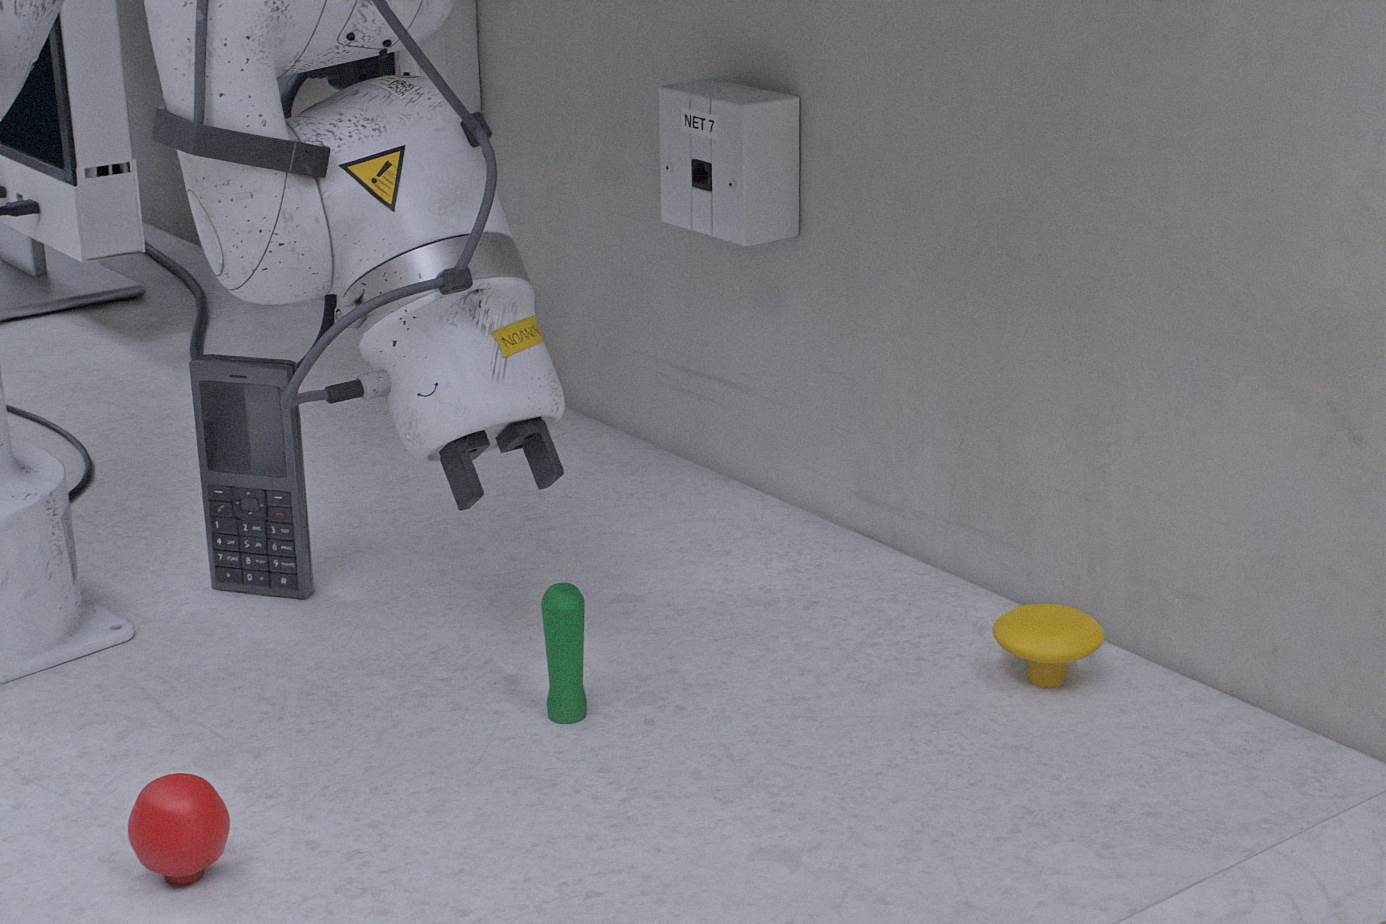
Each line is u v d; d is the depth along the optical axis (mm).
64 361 1376
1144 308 888
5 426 934
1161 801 811
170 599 1008
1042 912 738
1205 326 864
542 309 1274
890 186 999
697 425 1170
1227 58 826
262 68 834
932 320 996
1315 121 799
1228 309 853
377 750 860
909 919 735
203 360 977
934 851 778
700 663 933
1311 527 843
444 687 914
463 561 1047
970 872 764
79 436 1234
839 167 1026
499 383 869
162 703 903
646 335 1191
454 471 876
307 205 857
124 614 992
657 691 907
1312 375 826
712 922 735
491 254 875
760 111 1024
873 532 1066
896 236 1004
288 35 839
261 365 969
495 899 751
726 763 845
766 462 1126
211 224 863
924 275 994
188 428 1245
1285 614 863
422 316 865
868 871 766
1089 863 769
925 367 1007
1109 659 931
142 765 850
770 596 1001
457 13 1252
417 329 866
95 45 1305
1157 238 874
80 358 1382
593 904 747
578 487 1143
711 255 1125
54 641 942
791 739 863
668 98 1064
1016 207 936
